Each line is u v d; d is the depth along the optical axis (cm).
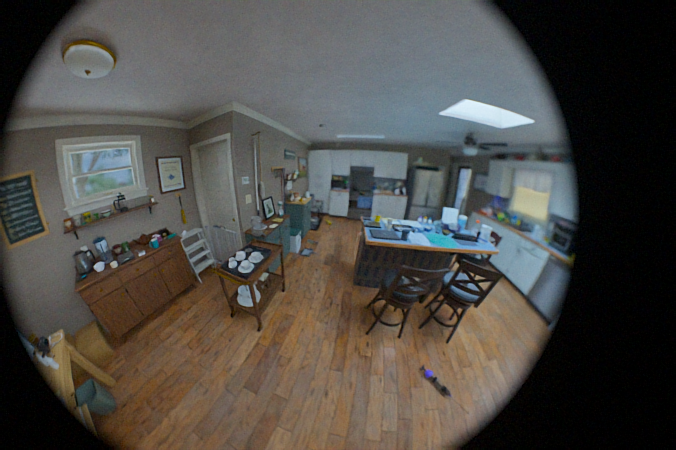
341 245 296.8
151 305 116.2
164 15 24.5
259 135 204.4
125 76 49.5
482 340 50.3
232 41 54.7
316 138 390.9
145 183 141.4
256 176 202.8
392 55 56.7
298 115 203.9
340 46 60.1
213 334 119.5
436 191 288.0
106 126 84.1
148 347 85.0
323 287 189.6
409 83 81.1
